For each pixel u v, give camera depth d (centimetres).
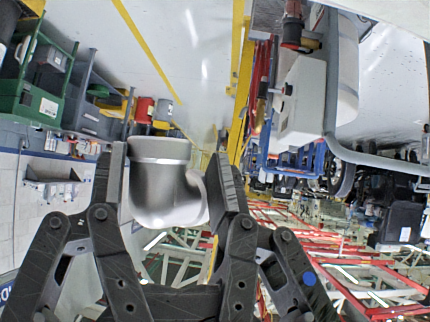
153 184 13.7
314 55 92.1
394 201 432.4
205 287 10.4
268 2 100.6
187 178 15.5
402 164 64.2
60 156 376.3
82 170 452.3
